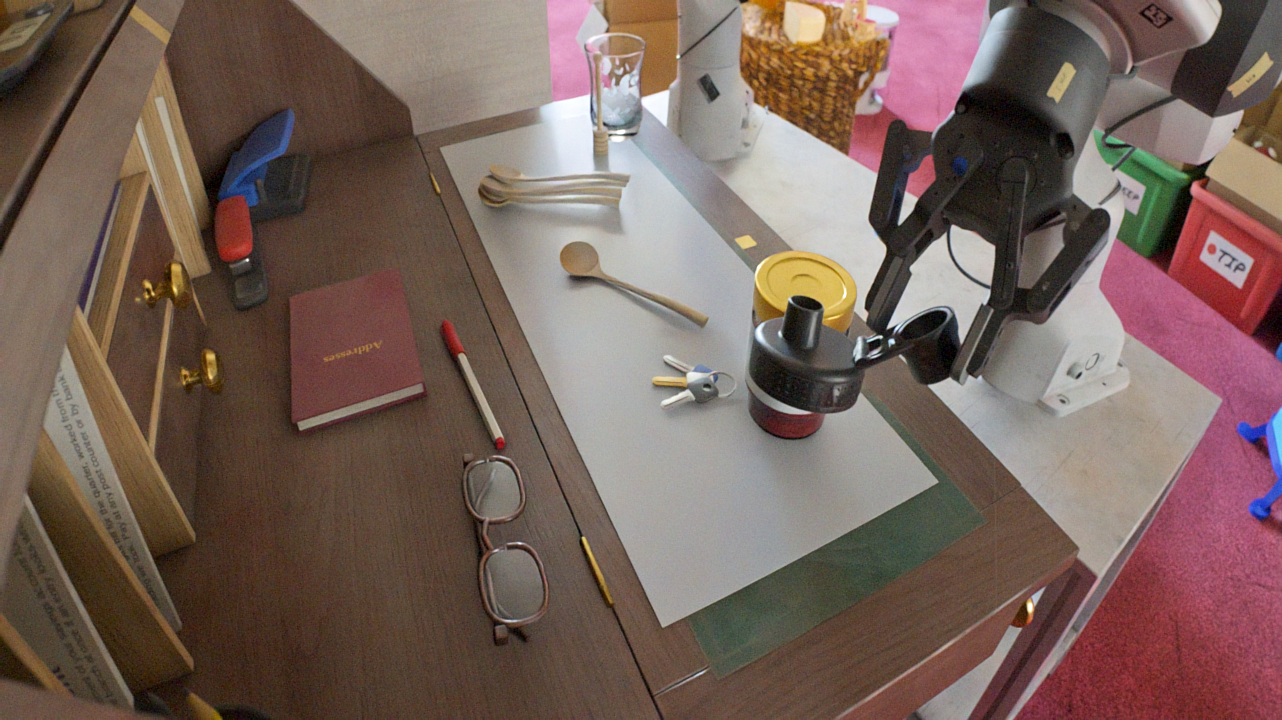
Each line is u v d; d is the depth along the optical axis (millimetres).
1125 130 619
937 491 491
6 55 289
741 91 1209
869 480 498
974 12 3963
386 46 1165
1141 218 2063
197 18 723
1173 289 1974
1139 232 2083
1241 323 1821
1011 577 440
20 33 315
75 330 350
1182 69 382
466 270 688
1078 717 1092
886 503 484
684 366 582
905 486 494
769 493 492
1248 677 1109
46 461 285
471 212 764
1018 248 345
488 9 1212
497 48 1256
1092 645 1184
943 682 456
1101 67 329
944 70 3221
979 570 444
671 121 1249
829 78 1836
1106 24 322
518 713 383
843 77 1841
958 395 807
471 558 456
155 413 440
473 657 407
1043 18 332
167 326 508
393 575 446
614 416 545
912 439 527
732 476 503
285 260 706
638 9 2596
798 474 503
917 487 493
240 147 819
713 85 1159
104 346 377
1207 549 1313
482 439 530
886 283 385
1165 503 1404
